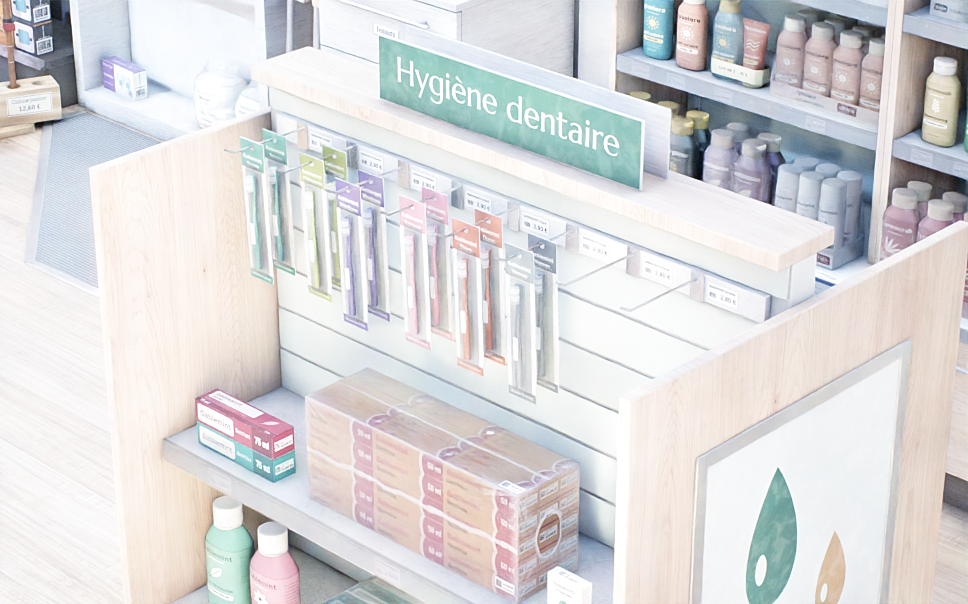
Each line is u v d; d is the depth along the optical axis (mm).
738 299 2947
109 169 3334
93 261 6135
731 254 2902
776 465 2962
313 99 3393
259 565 3541
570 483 3165
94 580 4725
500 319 3216
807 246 2890
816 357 2954
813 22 5050
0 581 4722
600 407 3212
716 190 3031
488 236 3171
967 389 4785
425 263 3226
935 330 3163
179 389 3576
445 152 3270
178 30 7024
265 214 3438
